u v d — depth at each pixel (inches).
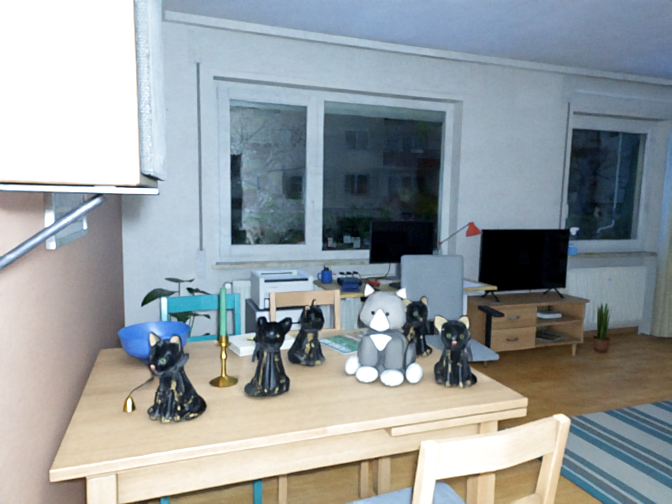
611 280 186.56
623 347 177.92
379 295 59.12
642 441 106.83
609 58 149.05
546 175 169.91
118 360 65.91
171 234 130.09
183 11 116.74
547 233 162.41
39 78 14.18
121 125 14.89
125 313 128.47
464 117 156.30
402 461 96.67
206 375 60.73
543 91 165.42
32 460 38.57
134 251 127.48
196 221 131.88
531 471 94.24
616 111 177.08
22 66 14.04
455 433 55.77
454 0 107.65
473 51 143.09
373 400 53.92
